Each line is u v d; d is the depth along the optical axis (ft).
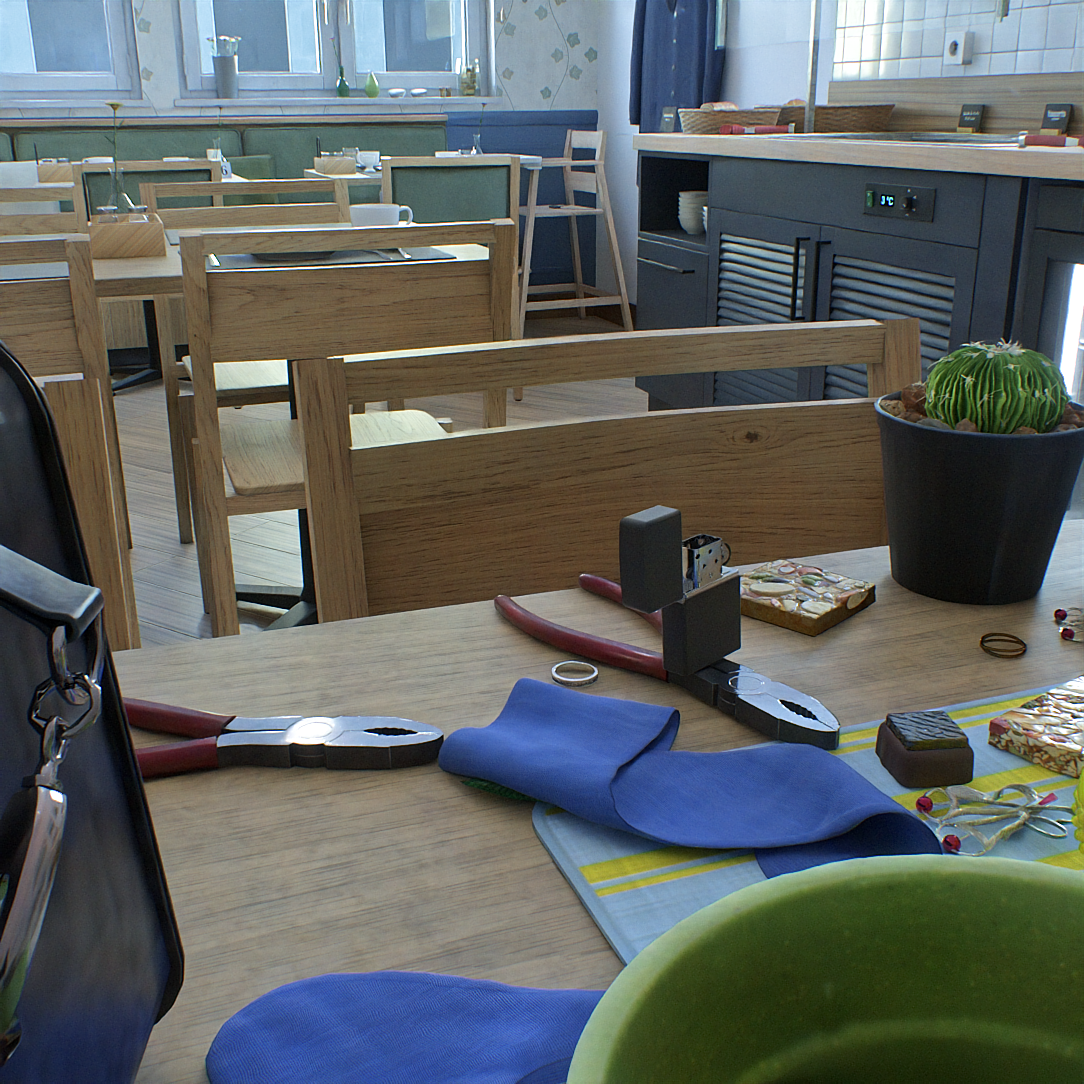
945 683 1.718
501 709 1.657
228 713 1.654
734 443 2.916
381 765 1.503
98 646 0.776
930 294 8.388
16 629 0.794
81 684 0.729
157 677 1.761
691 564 1.638
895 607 1.979
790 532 3.024
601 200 17.775
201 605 8.501
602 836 1.352
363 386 2.615
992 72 10.693
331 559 2.619
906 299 8.646
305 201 17.724
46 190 8.642
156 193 8.852
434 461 2.672
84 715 0.716
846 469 2.999
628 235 18.507
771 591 1.953
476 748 1.468
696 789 1.424
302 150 17.602
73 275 5.201
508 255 5.758
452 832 1.377
